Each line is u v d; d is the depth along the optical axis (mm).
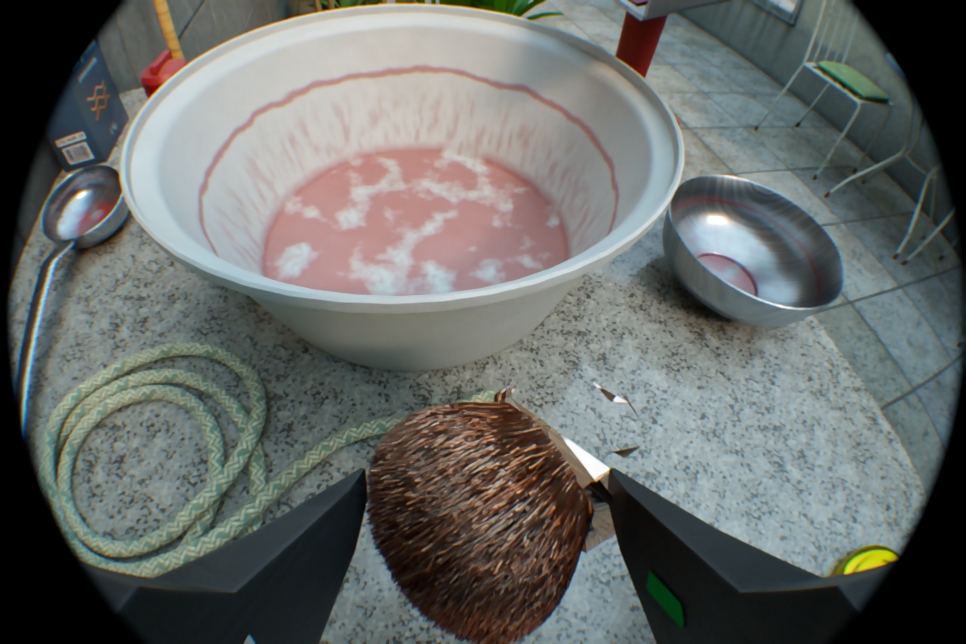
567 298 325
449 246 341
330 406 258
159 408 246
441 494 94
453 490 94
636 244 368
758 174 1927
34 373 246
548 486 102
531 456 107
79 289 293
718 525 231
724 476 249
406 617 195
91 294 291
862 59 2072
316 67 332
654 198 211
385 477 106
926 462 1083
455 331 209
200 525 202
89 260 311
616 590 209
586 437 259
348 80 353
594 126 317
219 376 263
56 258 265
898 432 1146
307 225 344
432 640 190
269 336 284
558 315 314
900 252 1699
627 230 195
